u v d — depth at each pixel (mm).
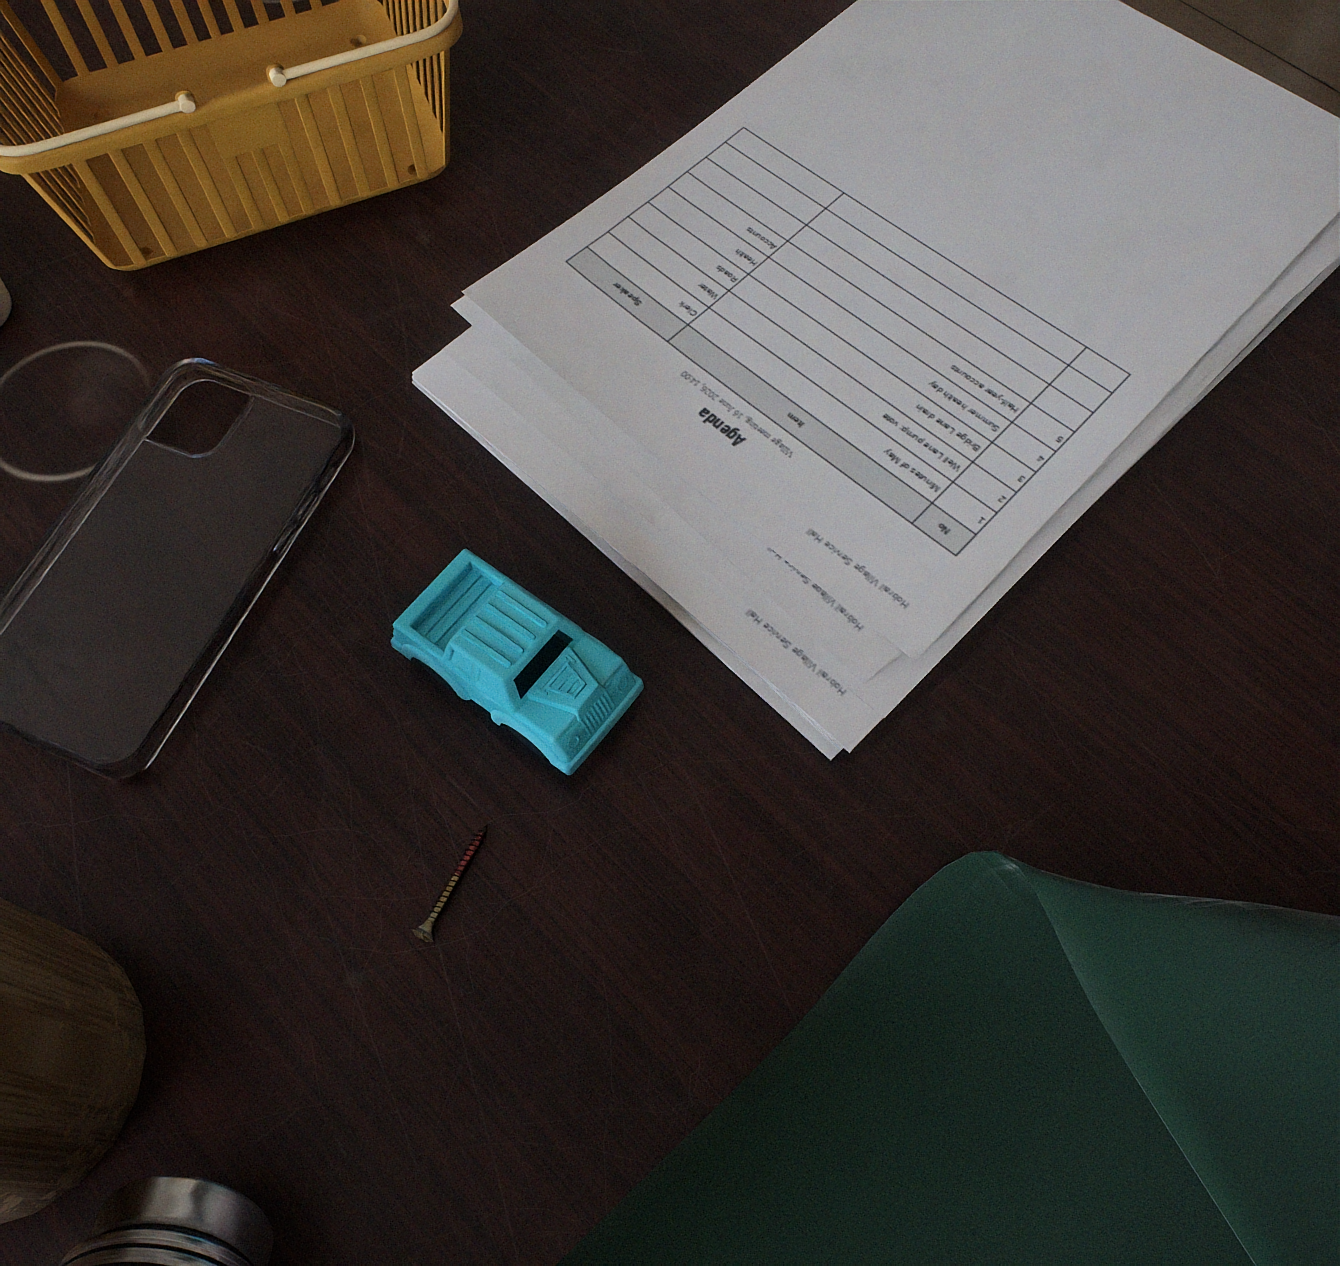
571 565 422
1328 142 474
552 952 366
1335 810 379
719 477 416
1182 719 393
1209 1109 340
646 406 428
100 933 371
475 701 390
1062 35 504
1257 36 1595
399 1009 360
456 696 402
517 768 391
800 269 455
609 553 418
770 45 530
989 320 442
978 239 459
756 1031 355
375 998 361
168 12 547
